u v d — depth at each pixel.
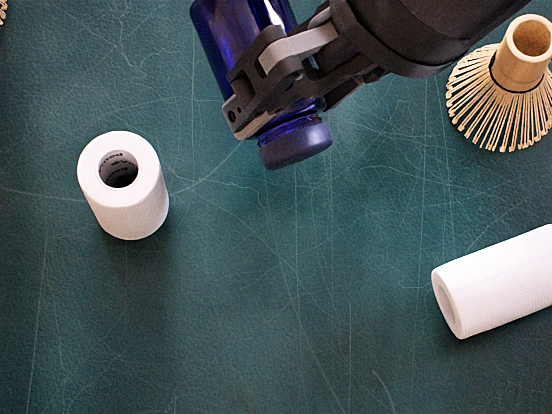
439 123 0.795
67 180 0.774
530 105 0.801
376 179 0.785
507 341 0.765
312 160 0.786
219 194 0.778
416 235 0.778
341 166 0.785
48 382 0.744
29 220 0.768
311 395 0.751
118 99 0.788
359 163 0.786
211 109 0.790
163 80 0.792
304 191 0.781
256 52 0.611
